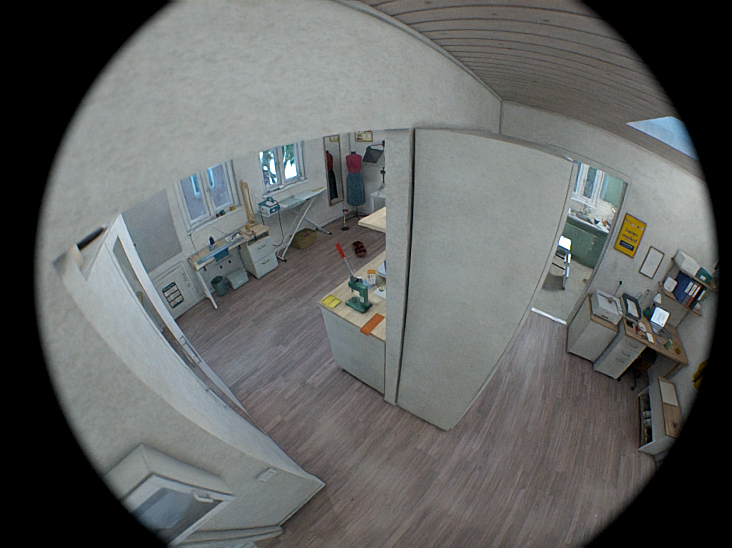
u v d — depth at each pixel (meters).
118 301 0.371
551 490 1.002
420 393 1.610
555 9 0.165
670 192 0.904
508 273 0.791
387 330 1.394
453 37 0.504
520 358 2.251
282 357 2.404
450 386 1.349
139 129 0.165
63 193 0.094
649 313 1.446
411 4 0.308
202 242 2.886
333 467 1.485
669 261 1.145
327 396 2.056
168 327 0.956
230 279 3.266
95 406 0.158
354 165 4.322
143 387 0.264
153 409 0.283
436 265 0.980
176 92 0.184
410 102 0.664
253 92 0.293
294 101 0.368
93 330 0.171
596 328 1.785
